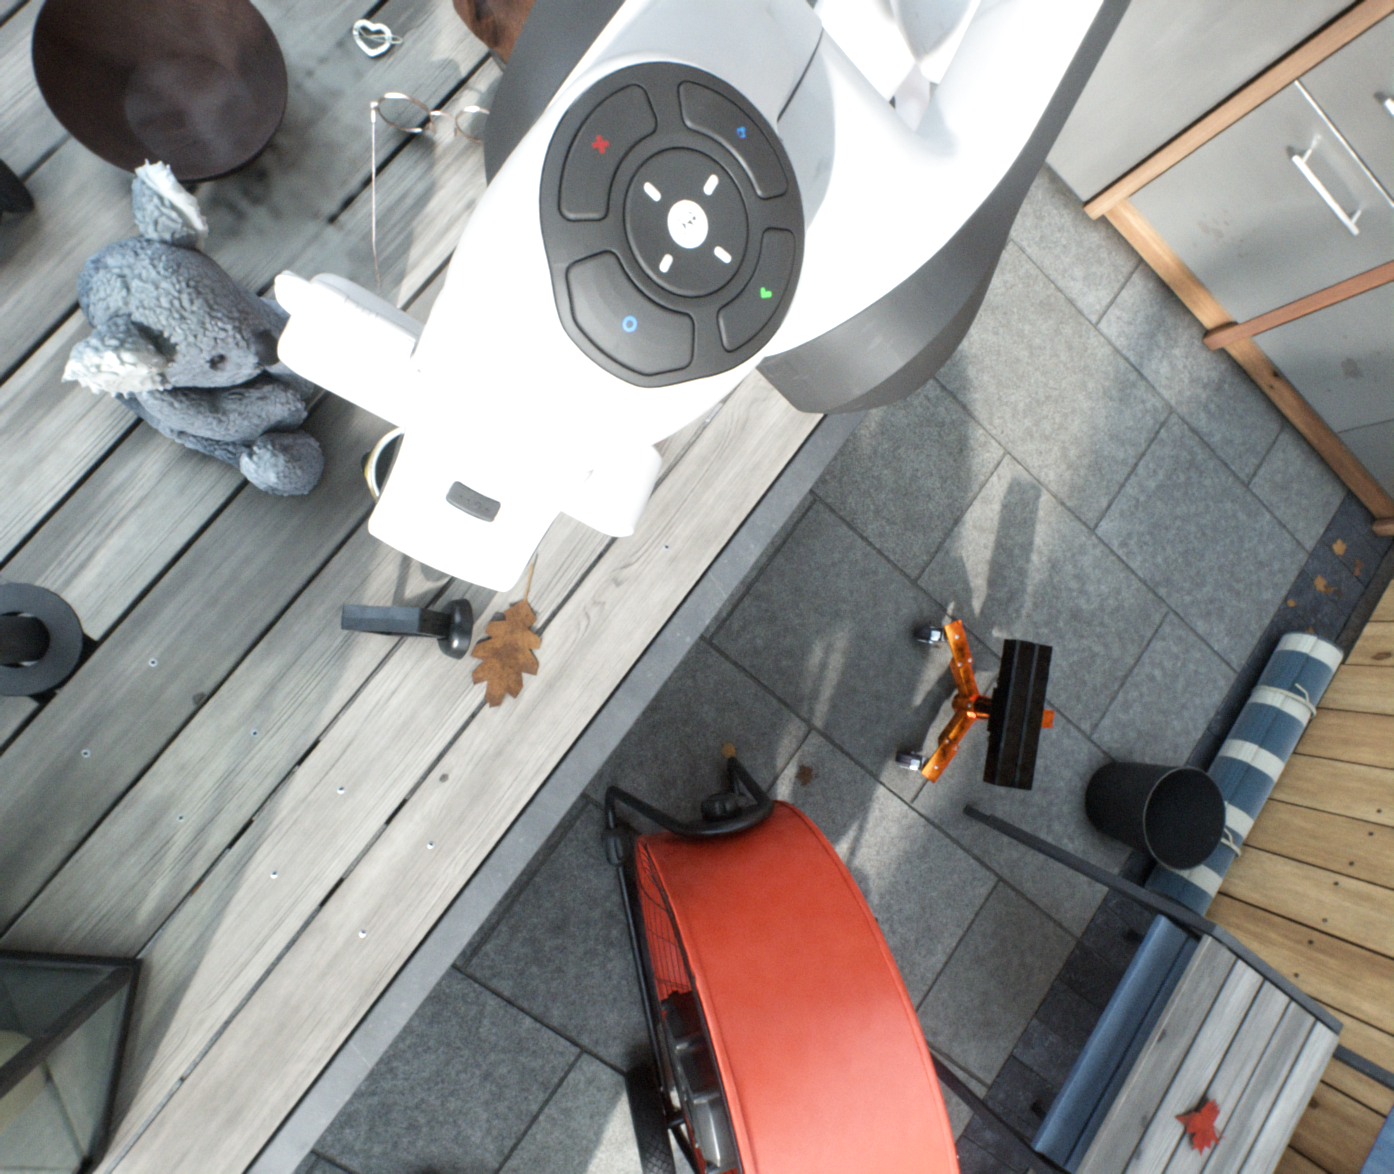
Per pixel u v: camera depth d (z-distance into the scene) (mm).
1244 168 1415
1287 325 1614
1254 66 1245
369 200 634
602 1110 1416
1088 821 1695
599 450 223
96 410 584
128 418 589
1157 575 1746
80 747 580
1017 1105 1644
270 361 503
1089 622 1698
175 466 597
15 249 571
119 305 432
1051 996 1667
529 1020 1383
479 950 1362
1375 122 1229
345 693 627
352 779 628
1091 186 1602
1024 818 1652
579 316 166
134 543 590
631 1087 1308
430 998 1340
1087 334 1700
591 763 678
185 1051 597
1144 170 1539
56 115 535
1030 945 1655
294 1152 615
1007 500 1645
